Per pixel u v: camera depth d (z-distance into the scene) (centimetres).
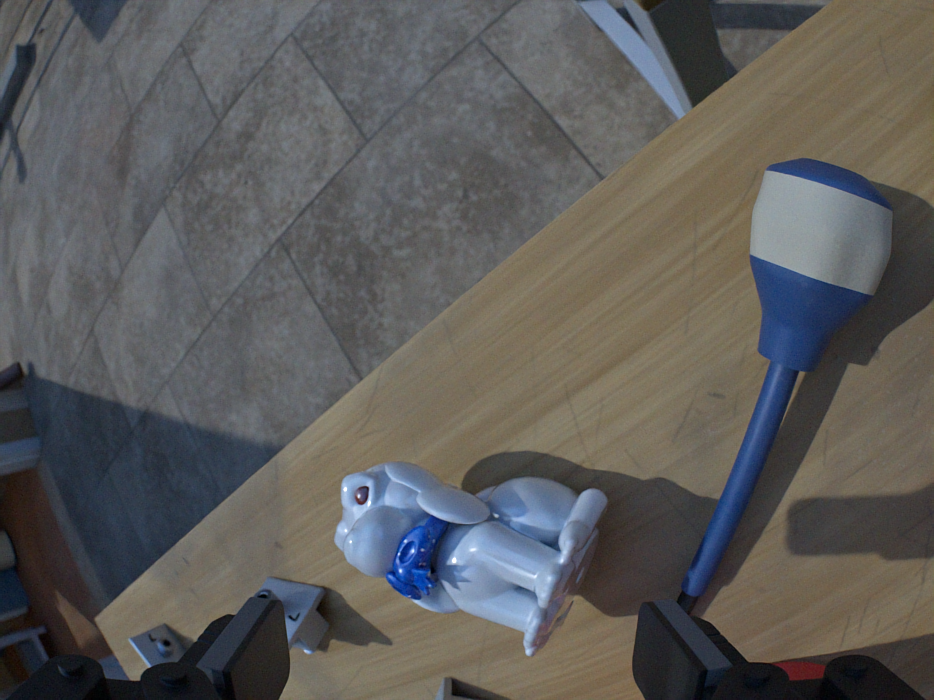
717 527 17.3
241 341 134.6
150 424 158.0
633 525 20.1
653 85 75.1
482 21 100.2
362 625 26.4
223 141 133.6
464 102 103.5
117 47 160.7
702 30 30.6
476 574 17.1
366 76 112.7
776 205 13.7
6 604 254.5
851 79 15.1
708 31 31.0
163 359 151.3
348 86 114.9
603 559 20.6
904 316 15.2
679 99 48.2
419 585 17.2
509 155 100.6
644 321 19.4
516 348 21.5
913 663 14.9
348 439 25.4
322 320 122.3
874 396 15.9
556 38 94.4
